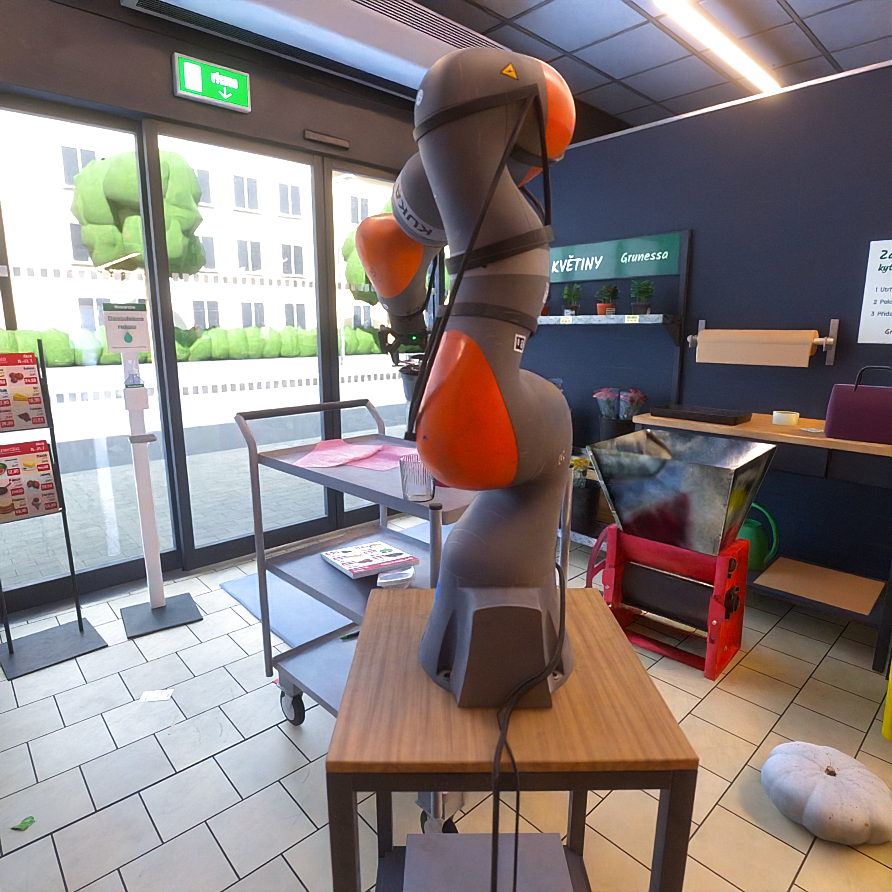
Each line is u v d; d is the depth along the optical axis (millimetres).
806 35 3384
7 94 2220
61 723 1803
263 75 2779
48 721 1811
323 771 1618
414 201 859
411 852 1089
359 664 855
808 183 2457
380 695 782
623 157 3071
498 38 3478
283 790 1549
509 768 662
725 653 2199
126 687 1994
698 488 1856
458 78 656
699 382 2941
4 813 1454
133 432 2377
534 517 792
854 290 2390
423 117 685
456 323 734
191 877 1291
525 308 720
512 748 681
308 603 2615
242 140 2798
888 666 2012
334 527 3529
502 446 717
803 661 2147
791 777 1431
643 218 3038
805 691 1966
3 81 2118
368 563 1605
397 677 823
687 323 2944
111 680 2033
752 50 3584
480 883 1026
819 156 2411
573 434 3573
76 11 2234
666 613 2205
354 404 1927
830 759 1477
